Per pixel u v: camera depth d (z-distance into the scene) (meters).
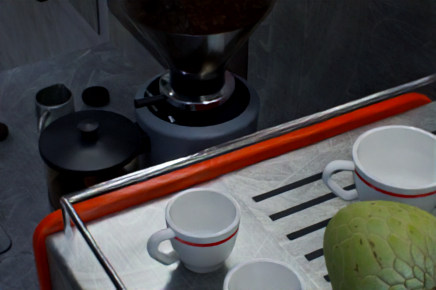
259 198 0.873
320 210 0.860
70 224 0.817
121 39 1.940
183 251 0.769
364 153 0.856
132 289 0.777
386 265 0.680
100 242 0.823
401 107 0.987
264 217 0.852
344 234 0.709
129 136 1.164
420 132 0.853
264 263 0.730
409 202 0.797
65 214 0.805
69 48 2.368
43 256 0.846
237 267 0.722
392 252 0.681
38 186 1.613
